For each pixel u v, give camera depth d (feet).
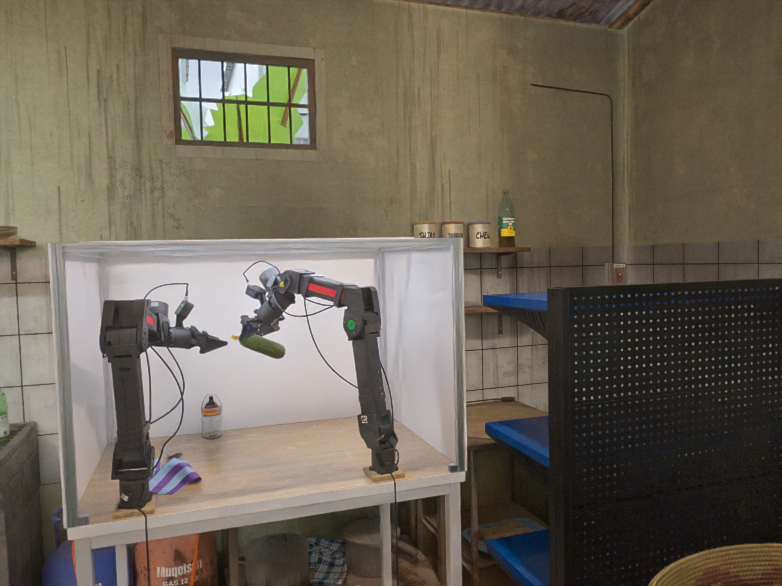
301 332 6.602
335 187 8.935
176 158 8.181
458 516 4.993
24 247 7.616
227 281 6.333
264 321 5.528
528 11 10.347
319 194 8.859
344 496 4.641
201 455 5.542
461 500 9.838
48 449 7.771
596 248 10.502
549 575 5.848
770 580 3.282
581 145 10.349
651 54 10.013
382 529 6.853
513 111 9.882
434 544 9.706
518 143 9.936
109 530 4.118
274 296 5.444
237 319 6.380
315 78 8.768
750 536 6.074
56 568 6.887
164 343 4.970
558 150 10.198
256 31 8.468
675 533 5.773
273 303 5.447
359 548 8.066
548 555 6.245
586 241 10.458
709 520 5.898
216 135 16.680
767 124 8.099
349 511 9.202
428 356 5.640
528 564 6.072
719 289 5.791
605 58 10.447
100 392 5.702
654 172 10.066
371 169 9.110
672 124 9.656
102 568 6.968
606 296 5.706
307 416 6.660
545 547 6.421
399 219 9.291
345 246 4.566
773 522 6.164
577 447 5.388
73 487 4.036
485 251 9.154
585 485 5.431
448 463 5.157
